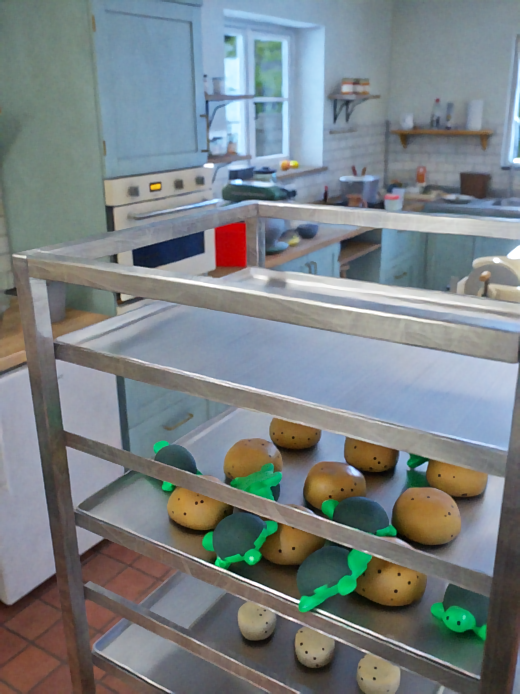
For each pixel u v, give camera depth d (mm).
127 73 2421
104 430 2561
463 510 904
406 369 754
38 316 781
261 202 1126
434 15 5414
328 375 740
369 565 736
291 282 1120
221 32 3760
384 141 5894
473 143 5535
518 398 494
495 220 929
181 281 639
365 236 4727
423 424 625
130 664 965
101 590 945
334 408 624
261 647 990
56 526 874
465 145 5573
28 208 2685
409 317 523
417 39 5537
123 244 878
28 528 2322
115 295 2580
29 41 2422
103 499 939
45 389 808
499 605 553
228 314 959
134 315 934
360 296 1037
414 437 579
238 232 3231
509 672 567
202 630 1021
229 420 1170
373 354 800
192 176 2777
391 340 537
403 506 845
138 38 2437
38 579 2402
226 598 1076
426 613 724
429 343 520
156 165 2620
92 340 861
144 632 1023
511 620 551
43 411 817
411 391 696
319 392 697
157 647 995
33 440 2275
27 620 2306
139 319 939
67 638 941
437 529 820
